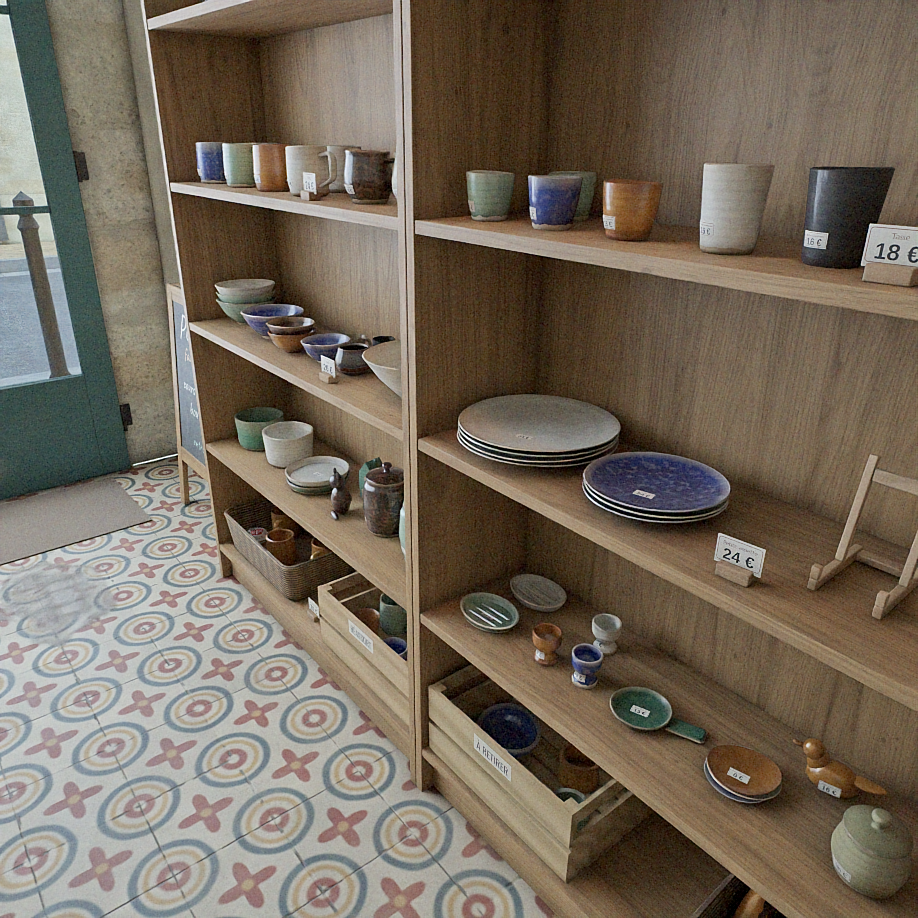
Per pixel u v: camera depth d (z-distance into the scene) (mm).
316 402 2109
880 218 857
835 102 865
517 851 1313
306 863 1405
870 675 715
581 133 1158
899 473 909
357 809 1517
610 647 1270
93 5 2496
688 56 991
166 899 1337
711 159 1001
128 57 2606
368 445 1933
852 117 854
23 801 1530
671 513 964
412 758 1552
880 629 770
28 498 2773
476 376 1280
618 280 1171
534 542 1495
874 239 654
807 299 674
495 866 1402
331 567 1996
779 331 985
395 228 1144
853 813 891
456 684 1488
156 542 2495
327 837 1457
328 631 1775
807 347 961
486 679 1574
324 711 1773
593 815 1359
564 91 1164
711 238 800
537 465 1092
